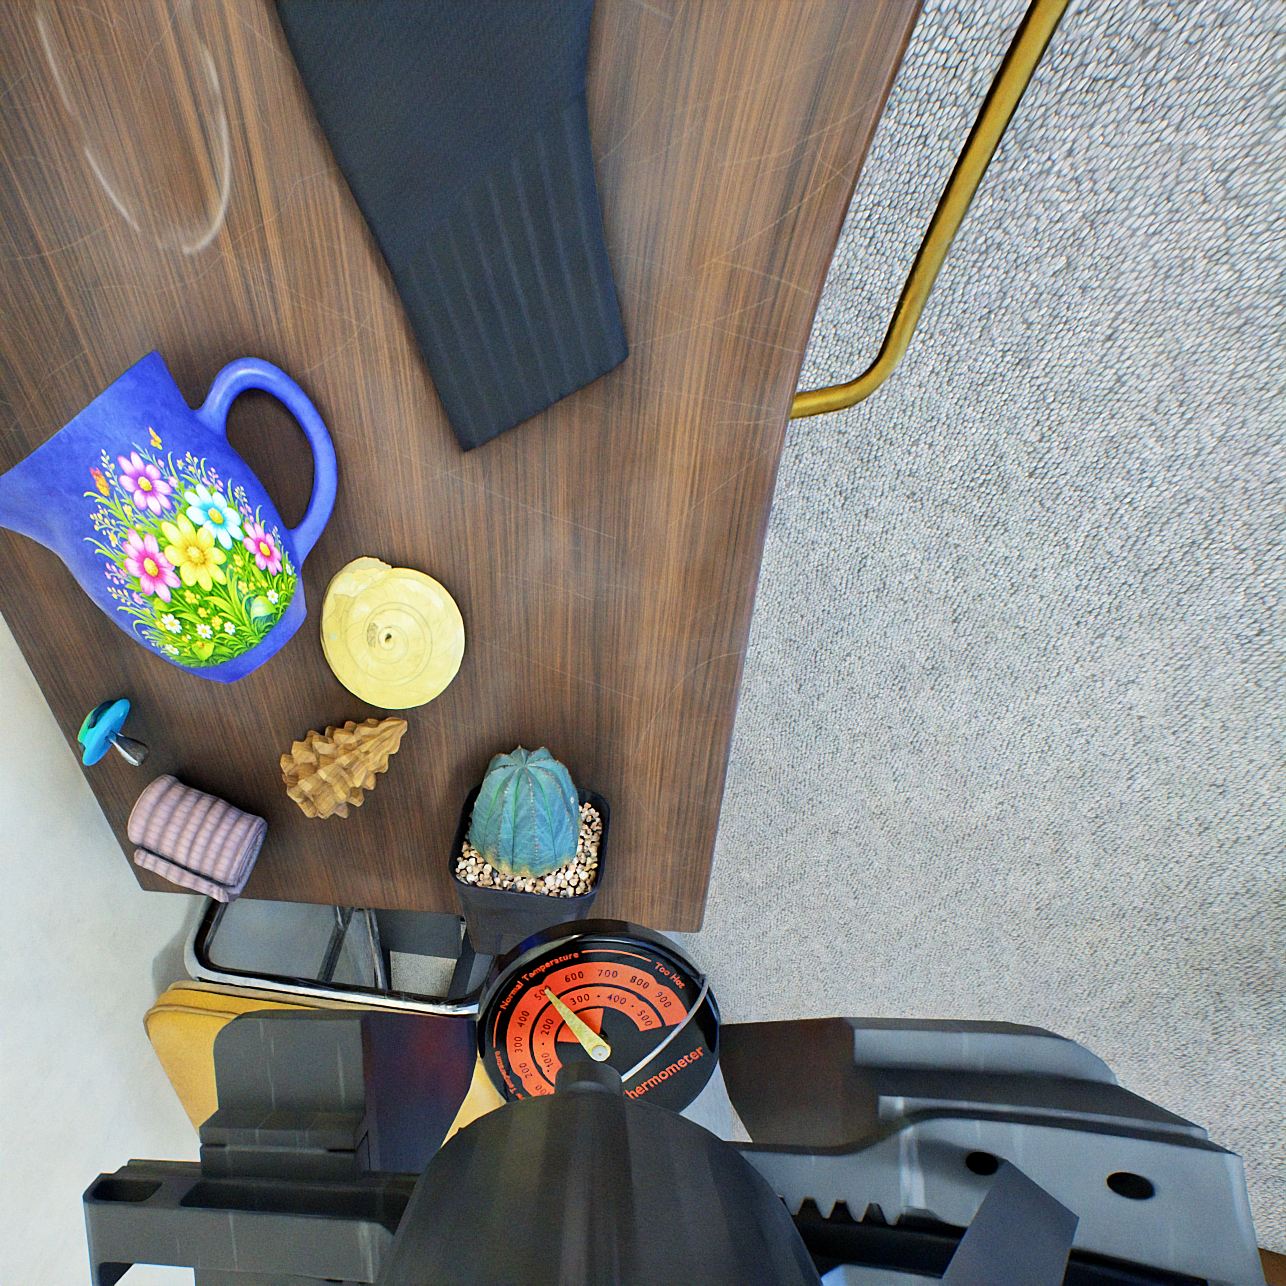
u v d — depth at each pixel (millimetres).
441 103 303
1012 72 301
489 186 312
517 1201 84
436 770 510
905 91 702
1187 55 698
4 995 650
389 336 357
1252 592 860
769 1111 161
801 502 854
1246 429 792
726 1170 97
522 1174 90
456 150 308
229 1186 137
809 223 312
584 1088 109
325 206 337
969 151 308
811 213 311
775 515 867
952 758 1003
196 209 350
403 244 326
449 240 322
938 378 778
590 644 429
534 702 460
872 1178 111
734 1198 90
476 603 429
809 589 908
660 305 330
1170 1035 1223
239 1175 140
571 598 414
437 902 593
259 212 344
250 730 525
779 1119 156
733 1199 90
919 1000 1284
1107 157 715
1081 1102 110
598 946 195
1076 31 692
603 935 195
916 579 880
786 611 929
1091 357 766
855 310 759
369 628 417
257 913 1069
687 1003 199
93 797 737
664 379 344
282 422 392
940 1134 108
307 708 502
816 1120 139
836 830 1109
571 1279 70
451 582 424
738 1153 105
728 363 336
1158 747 956
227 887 559
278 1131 137
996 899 1126
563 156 304
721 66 299
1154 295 748
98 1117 777
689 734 451
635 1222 79
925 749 1003
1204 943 1113
